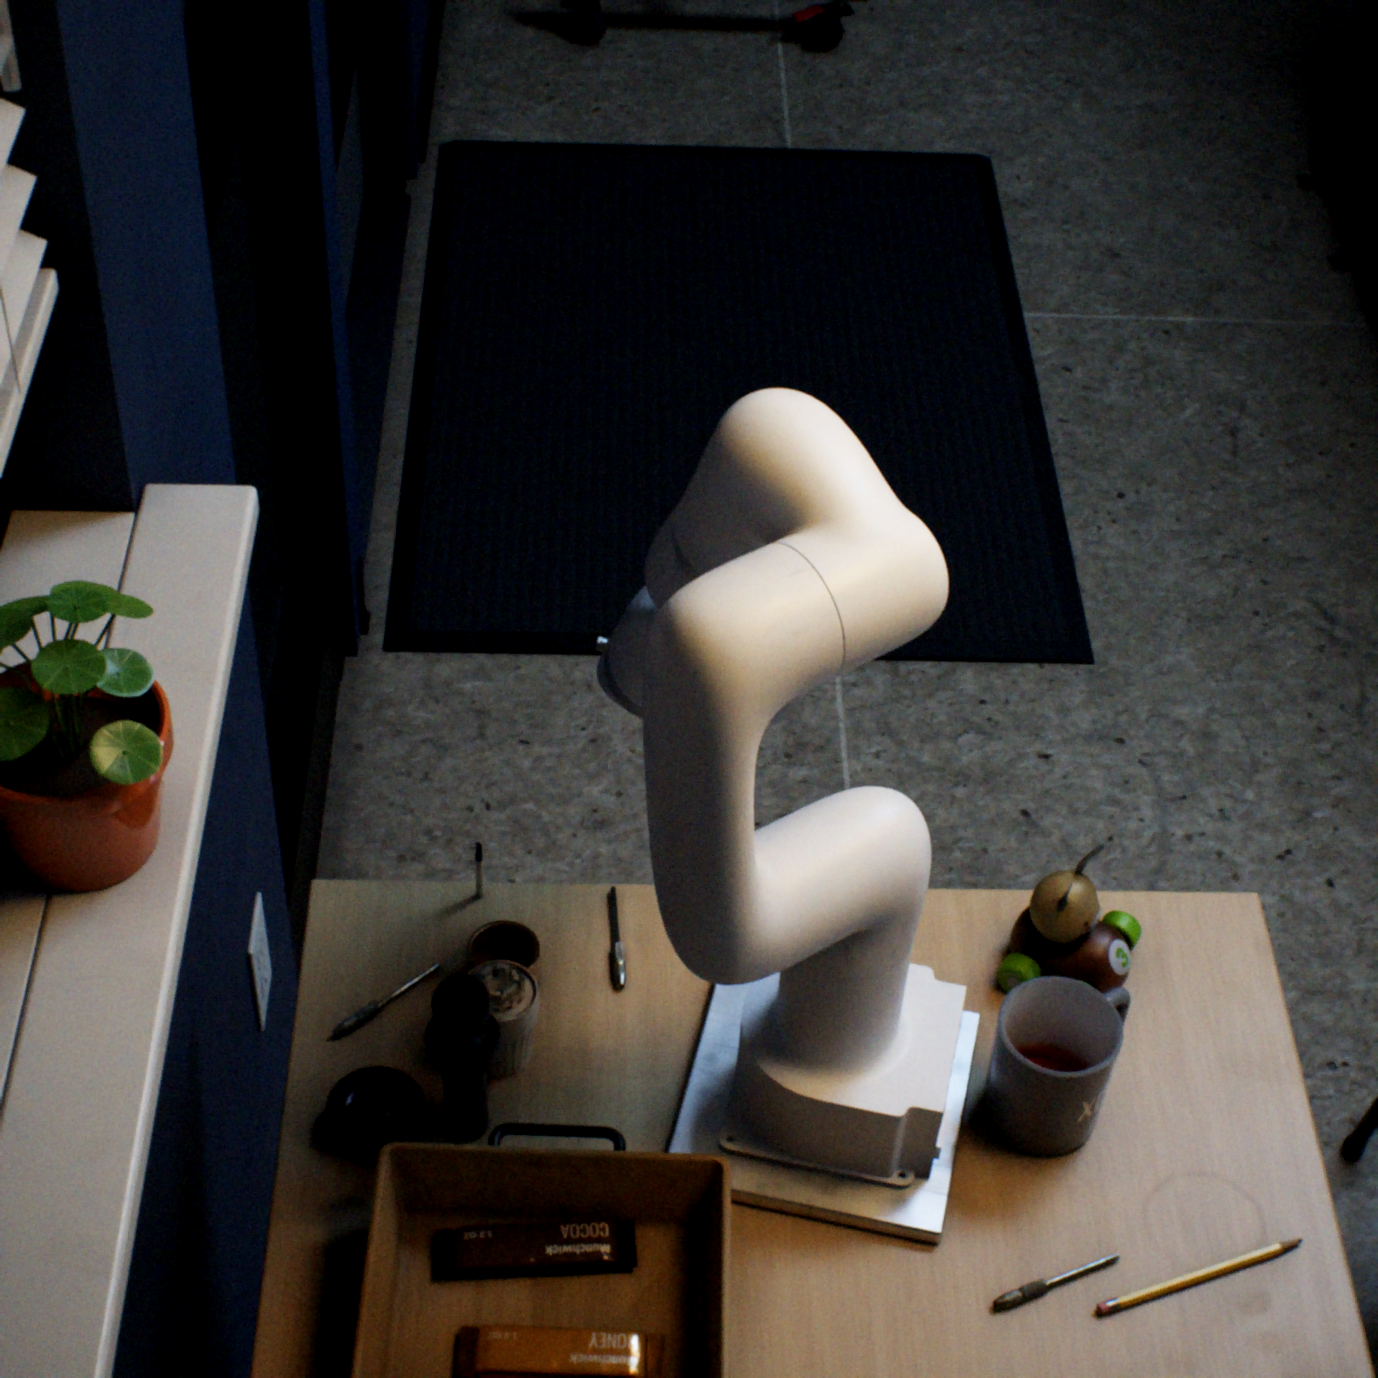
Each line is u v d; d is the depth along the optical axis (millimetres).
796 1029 1482
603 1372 1413
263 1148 2139
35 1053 1185
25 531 1471
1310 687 2963
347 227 3429
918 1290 1483
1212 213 3742
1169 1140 1572
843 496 1254
